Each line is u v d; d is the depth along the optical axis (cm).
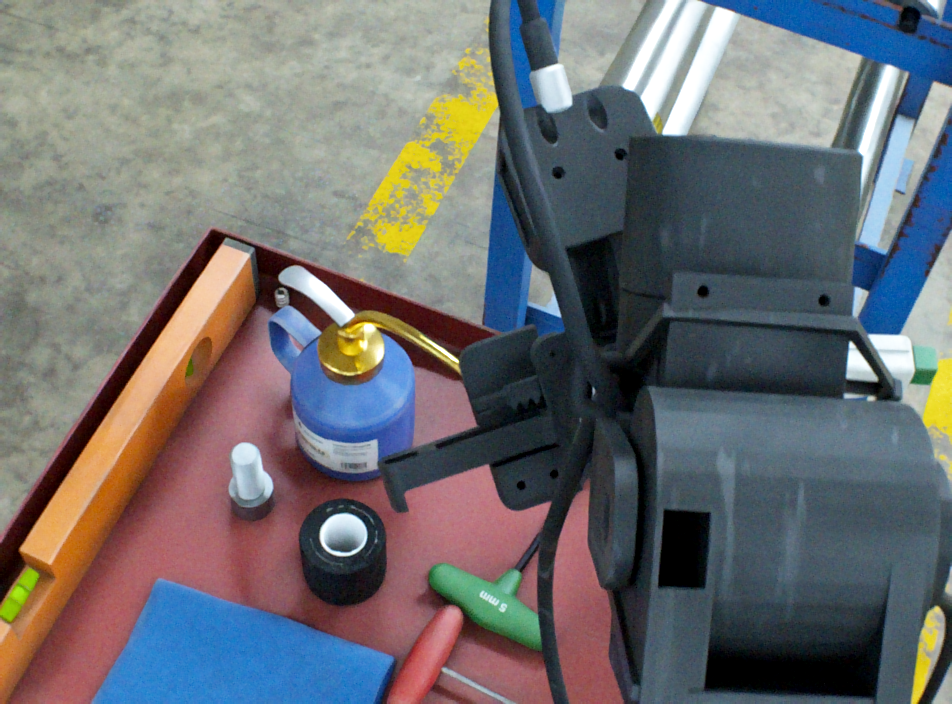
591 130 41.8
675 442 28.2
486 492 96.1
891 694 27.7
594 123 42.1
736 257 33.7
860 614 27.9
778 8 107.0
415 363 101.9
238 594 90.8
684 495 27.6
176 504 94.4
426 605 91.1
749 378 33.3
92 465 89.2
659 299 34.9
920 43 103.7
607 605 91.7
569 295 33.9
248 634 88.3
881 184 202.6
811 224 33.8
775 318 32.9
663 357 33.7
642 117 41.9
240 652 87.8
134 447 91.8
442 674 88.4
